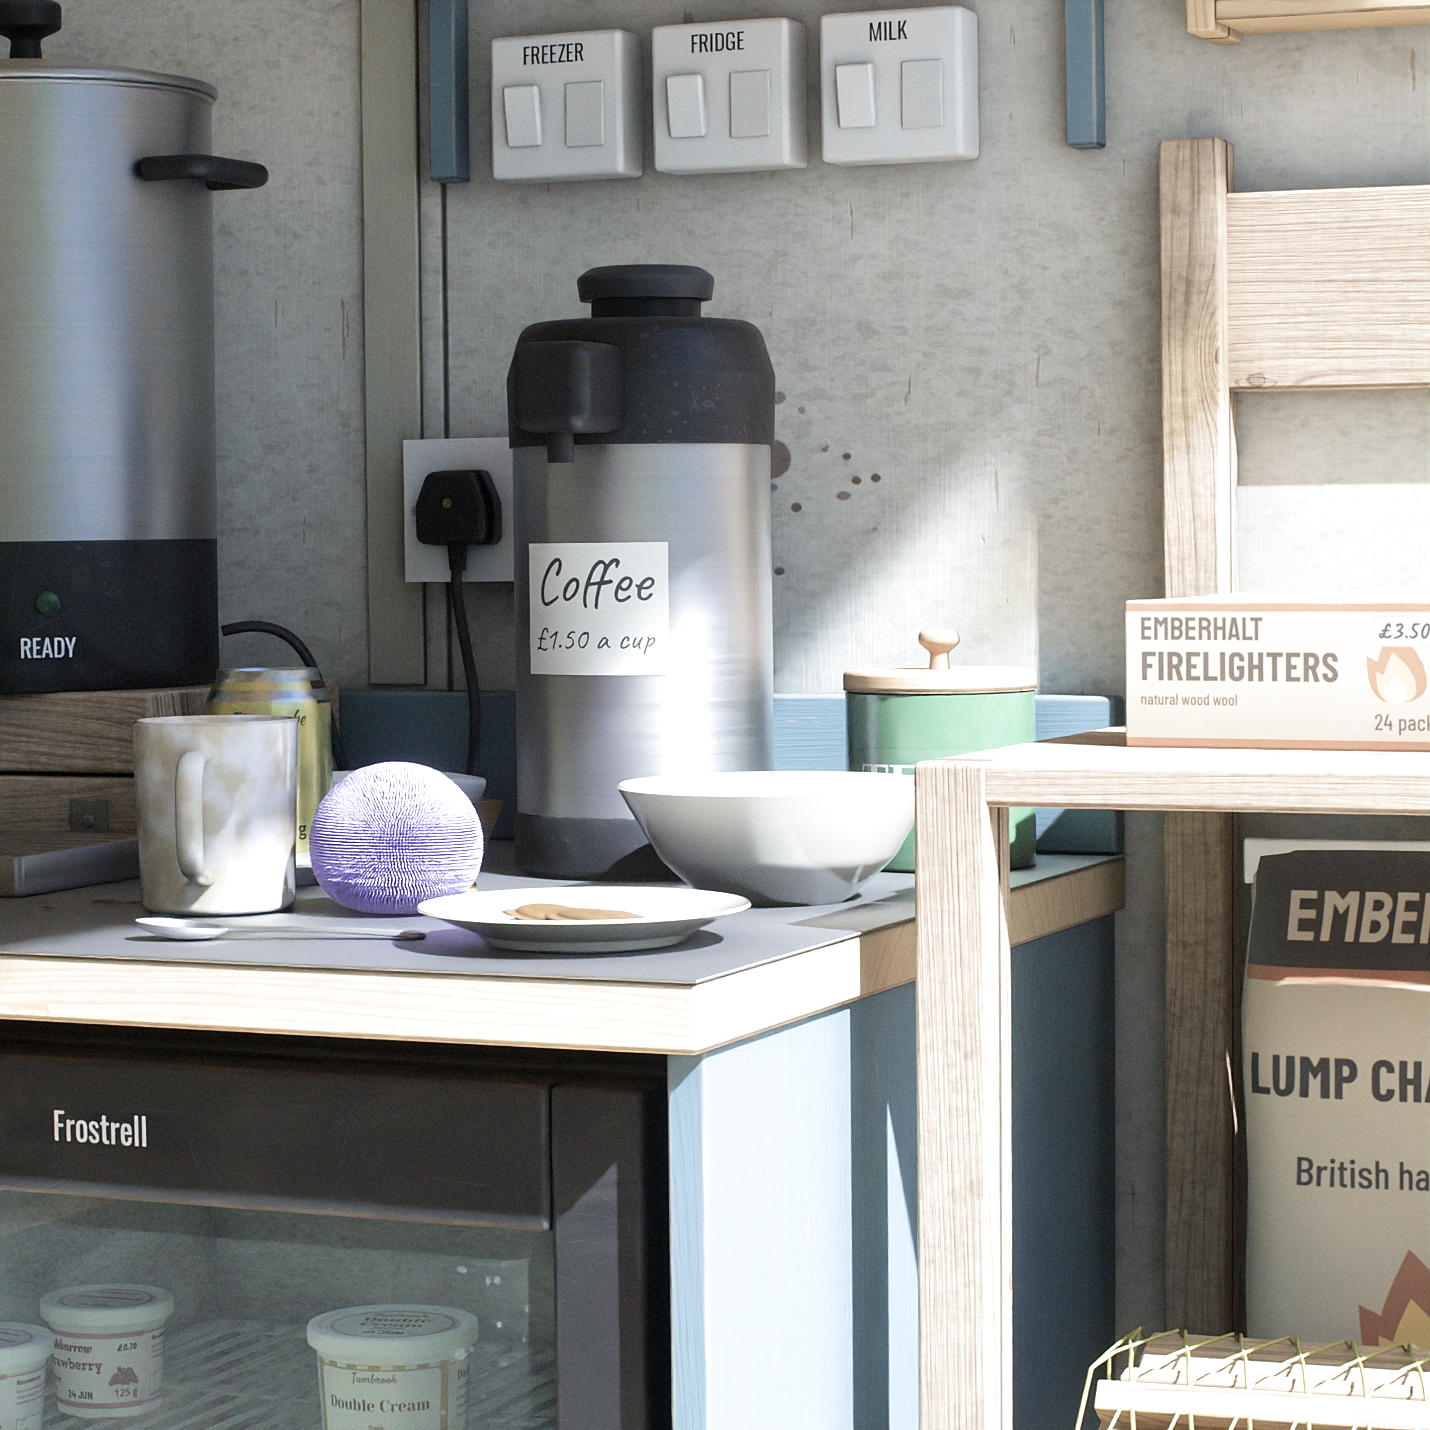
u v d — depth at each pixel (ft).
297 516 7.430
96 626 6.675
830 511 6.967
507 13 7.185
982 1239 5.382
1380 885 6.125
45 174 6.602
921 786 5.385
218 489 7.501
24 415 6.615
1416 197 6.408
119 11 7.541
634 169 7.037
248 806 5.793
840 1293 5.489
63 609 6.648
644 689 6.299
